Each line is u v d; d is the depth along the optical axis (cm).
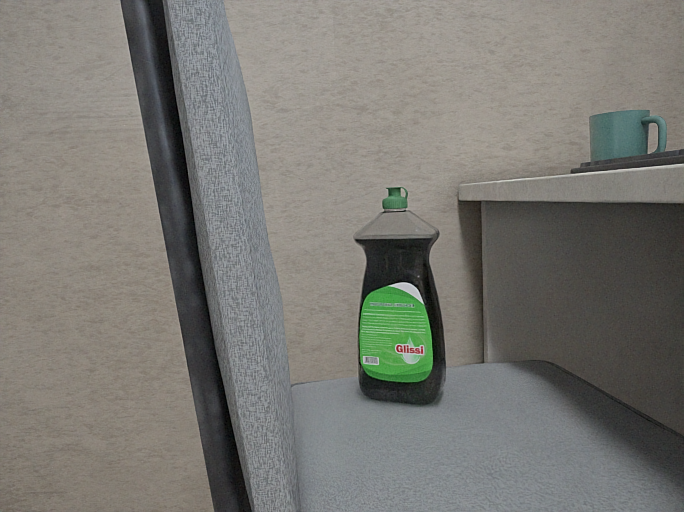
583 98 90.6
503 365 78.2
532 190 60.5
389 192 64.5
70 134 86.0
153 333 90.7
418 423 59.9
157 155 32.4
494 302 90.3
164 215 32.9
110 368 91.0
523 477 47.6
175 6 30.2
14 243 87.5
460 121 89.7
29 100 85.0
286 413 35.8
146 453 93.2
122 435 92.5
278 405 35.0
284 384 35.7
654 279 91.6
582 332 91.9
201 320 34.1
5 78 84.4
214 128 31.2
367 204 90.4
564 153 91.5
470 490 46.1
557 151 91.4
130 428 92.5
